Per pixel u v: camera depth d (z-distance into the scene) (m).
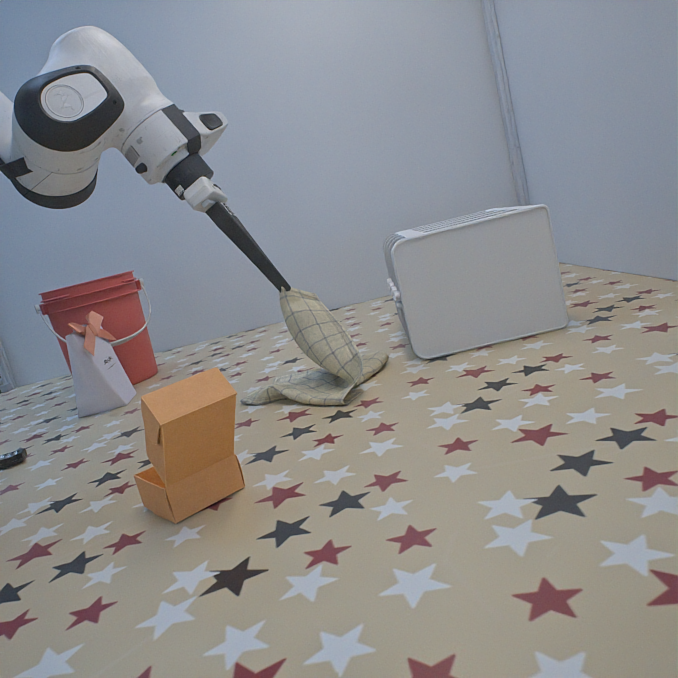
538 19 1.099
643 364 0.562
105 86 0.666
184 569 0.399
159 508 0.487
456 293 0.752
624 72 0.858
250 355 1.113
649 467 0.380
